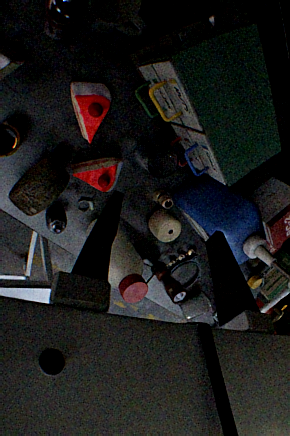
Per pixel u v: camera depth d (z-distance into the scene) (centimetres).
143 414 5.0
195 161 43.0
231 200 46.6
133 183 44.8
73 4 7.7
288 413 8.3
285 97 40.5
